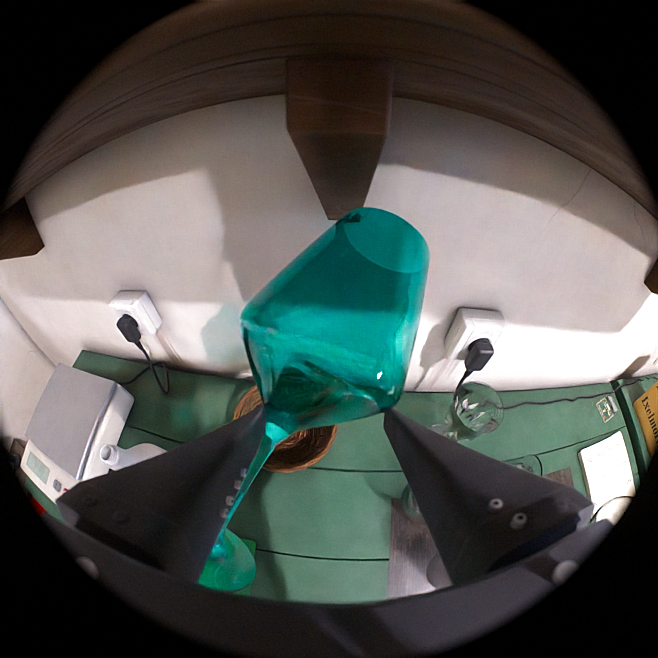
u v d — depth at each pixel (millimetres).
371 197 260
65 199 239
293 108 59
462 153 207
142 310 375
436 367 482
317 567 291
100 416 358
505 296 338
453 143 201
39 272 357
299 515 356
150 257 334
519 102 51
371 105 57
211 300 394
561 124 51
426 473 77
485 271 311
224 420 474
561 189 202
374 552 309
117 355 580
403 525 340
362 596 251
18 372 563
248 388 528
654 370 470
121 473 53
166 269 350
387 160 227
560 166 182
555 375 488
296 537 328
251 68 54
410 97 152
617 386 468
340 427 474
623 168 50
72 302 429
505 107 73
